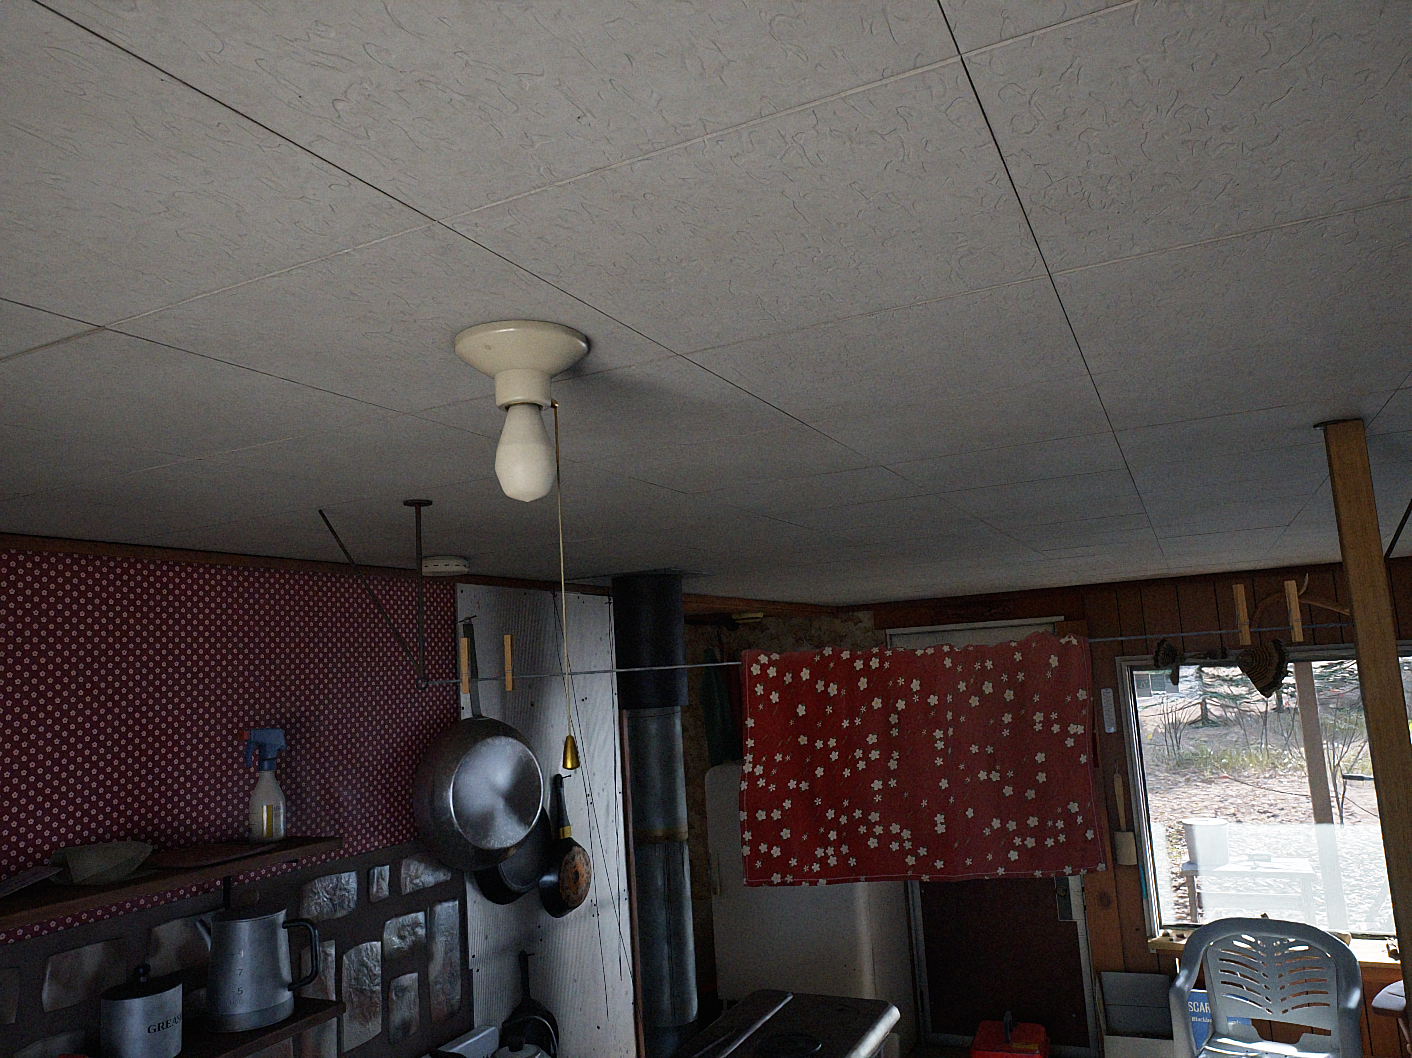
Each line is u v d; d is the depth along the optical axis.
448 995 2.357
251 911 1.745
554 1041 2.275
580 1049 2.792
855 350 0.931
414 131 0.518
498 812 2.409
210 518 1.574
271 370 0.883
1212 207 0.671
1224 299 0.853
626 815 3.143
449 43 0.449
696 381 0.998
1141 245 0.728
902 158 0.578
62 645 1.655
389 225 0.621
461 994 2.404
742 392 1.048
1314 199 0.668
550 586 2.914
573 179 0.580
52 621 1.645
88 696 1.685
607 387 0.999
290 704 2.054
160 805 1.778
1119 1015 4.429
